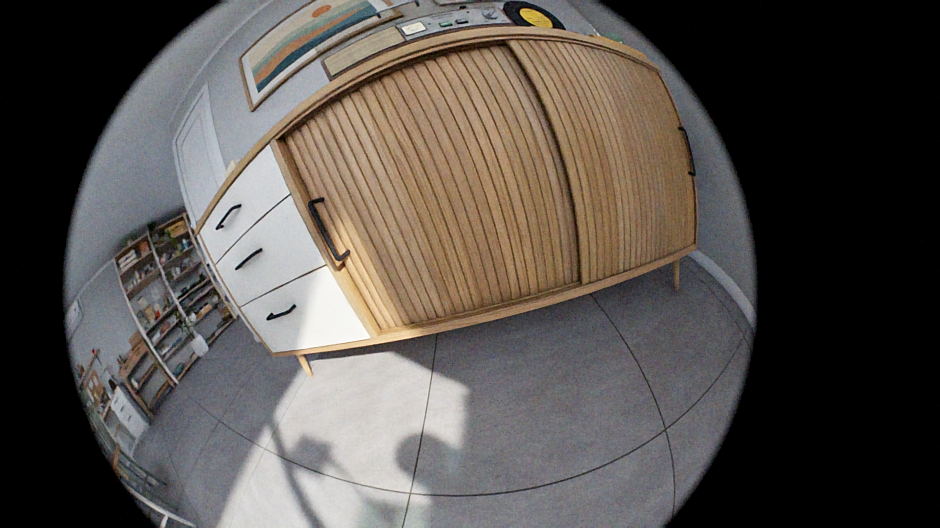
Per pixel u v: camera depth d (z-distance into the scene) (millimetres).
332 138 371
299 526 262
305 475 428
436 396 569
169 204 1709
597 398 332
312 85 573
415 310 562
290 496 357
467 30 171
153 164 754
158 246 1659
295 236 474
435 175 386
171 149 879
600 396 331
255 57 412
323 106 324
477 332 729
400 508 306
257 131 697
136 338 1184
